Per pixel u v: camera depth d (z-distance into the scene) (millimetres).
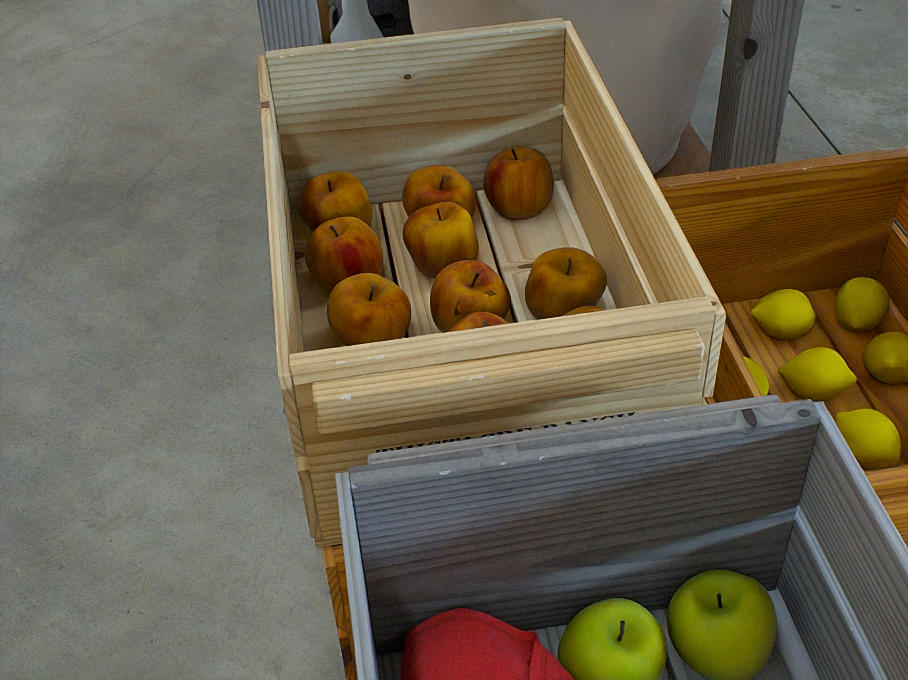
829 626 698
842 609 678
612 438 659
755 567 760
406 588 712
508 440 678
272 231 834
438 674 679
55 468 1657
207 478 1630
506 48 1060
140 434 1702
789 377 1165
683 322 743
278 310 765
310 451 768
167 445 1682
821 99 2346
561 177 1176
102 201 2173
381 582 704
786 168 1186
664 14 1513
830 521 675
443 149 1123
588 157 1058
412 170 1134
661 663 699
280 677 1382
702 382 785
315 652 1406
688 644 707
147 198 2174
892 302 1286
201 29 2704
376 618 729
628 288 958
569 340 737
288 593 1474
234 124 2368
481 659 681
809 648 737
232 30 2693
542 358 730
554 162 1155
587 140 1032
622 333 741
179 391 1768
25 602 1481
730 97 1540
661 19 1511
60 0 2858
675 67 1592
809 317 1219
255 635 1428
